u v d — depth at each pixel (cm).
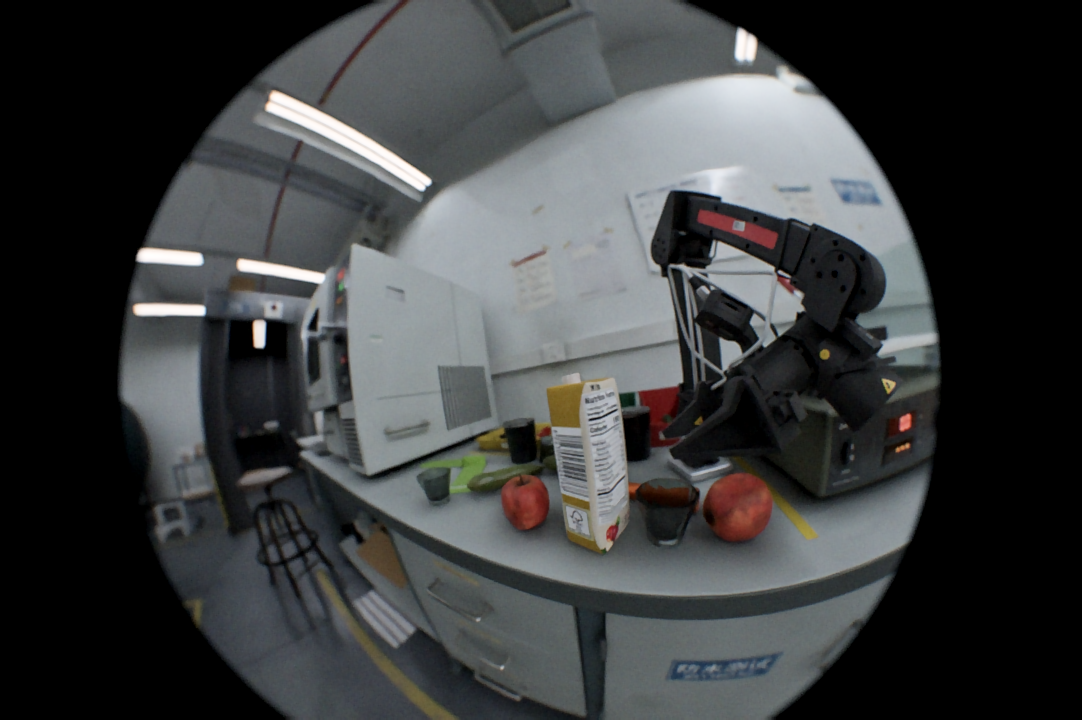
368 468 47.1
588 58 42.2
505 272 104.3
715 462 29.0
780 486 18.8
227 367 183.1
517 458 52.1
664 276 30.8
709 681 11.0
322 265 226.9
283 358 280.0
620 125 68.2
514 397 106.4
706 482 27.0
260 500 160.3
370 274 52.8
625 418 41.3
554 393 21.8
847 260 5.6
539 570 18.8
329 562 88.9
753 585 9.5
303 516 144.7
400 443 56.7
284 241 155.0
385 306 57.1
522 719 25.6
